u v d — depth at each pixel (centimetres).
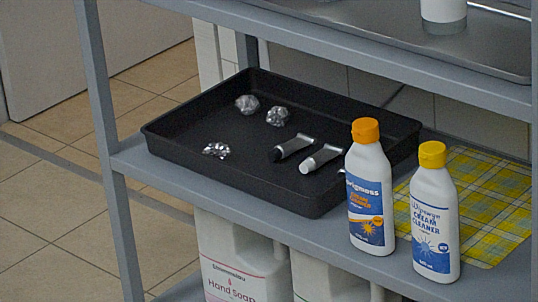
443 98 242.6
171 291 275.3
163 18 401.6
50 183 345.9
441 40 194.4
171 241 317.4
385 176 207.4
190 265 308.1
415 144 239.7
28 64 371.3
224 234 255.7
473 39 193.7
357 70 254.9
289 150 242.2
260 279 255.2
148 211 329.8
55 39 375.4
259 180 228.8
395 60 190.9
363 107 247.7
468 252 212.6
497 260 209.9
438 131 246.8
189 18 409.0
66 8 375.0
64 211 333.5
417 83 188.8
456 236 202.6
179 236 318.9
